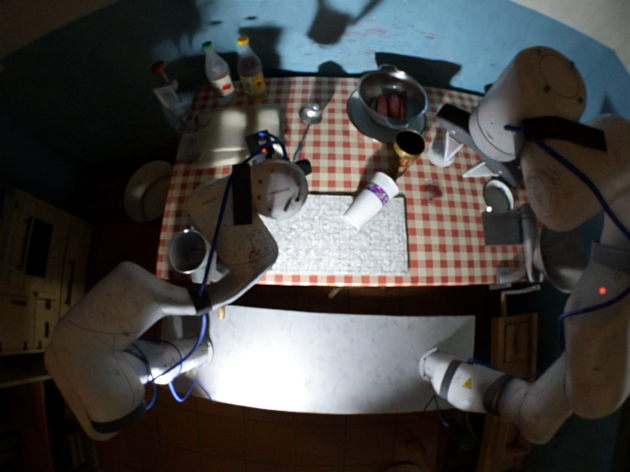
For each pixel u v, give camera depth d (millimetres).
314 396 804
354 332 850
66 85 804
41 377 965
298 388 810
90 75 800
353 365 827
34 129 1016
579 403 187
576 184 134
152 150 1499
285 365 827
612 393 154
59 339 212
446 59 844
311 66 955
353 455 1335
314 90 949
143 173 1579
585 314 177
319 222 827
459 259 806
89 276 1569
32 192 1120
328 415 1398
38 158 1129
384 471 1283
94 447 1255
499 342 948
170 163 1527
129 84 924
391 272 794
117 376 231
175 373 595
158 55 806
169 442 1330
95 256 1602
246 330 851
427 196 852
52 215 1163
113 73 833
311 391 808
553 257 587
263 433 1369
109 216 1668
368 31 769
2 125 808
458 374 487
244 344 841
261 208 320
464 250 812
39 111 896
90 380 208
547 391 270
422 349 835
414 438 1352
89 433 236
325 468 1315
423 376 805
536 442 260
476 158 888
